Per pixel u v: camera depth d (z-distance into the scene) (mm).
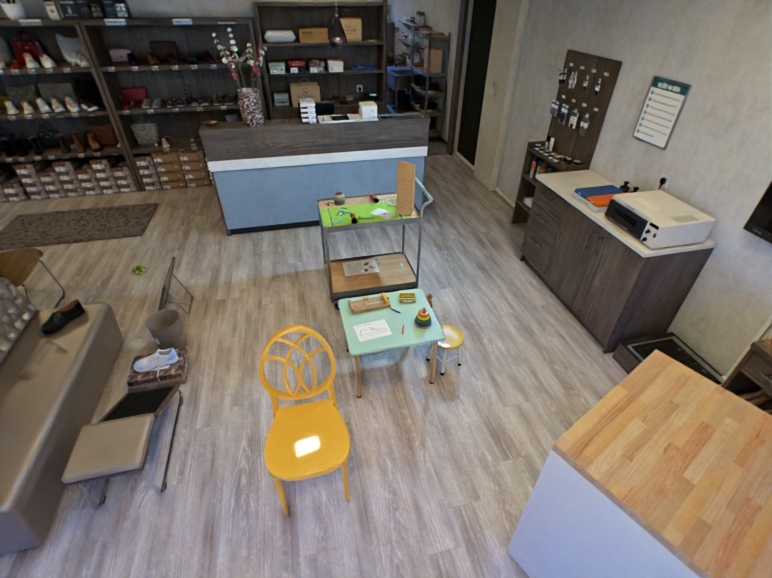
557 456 1442
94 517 2084
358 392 2664
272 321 3292
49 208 4847
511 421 2567
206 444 2417
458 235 4439
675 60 2723
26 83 4677
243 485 2224
